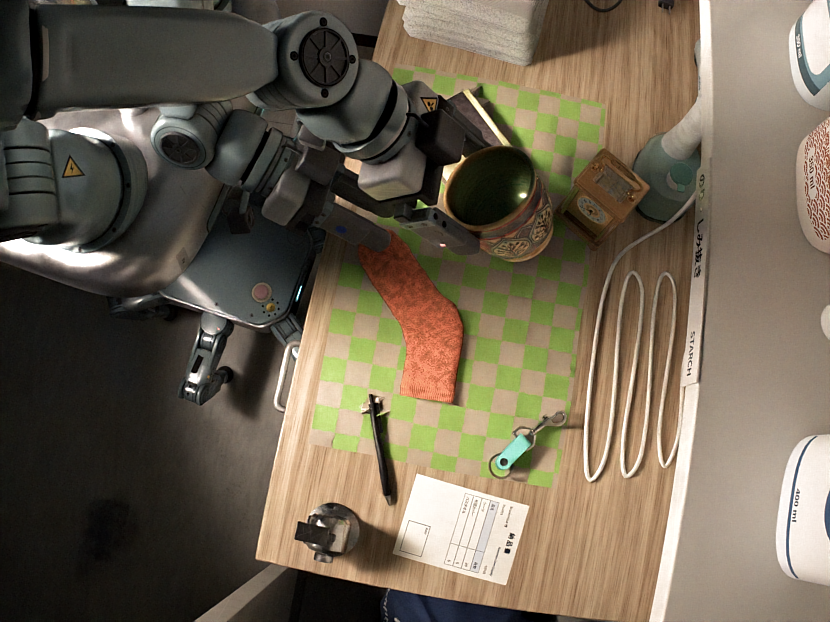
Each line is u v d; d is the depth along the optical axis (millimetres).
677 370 826
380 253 846
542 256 859
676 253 866
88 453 1626
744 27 424
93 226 668
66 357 1688
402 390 805
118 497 1601
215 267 1483
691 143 776
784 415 356
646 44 950
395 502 780
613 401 810
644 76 934
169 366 1690
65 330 1707
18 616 1502
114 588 1540
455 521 775
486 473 790
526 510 780
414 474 789
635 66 938
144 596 1538
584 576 761
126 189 702
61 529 1572
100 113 766
